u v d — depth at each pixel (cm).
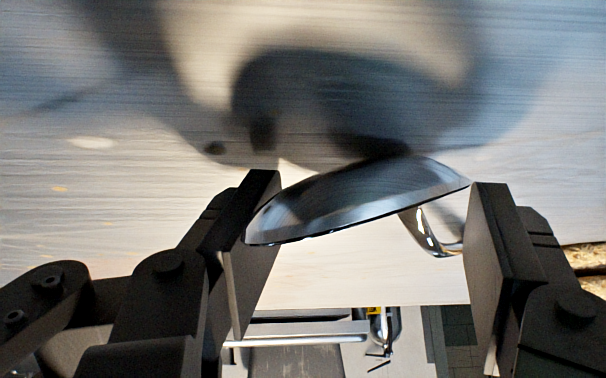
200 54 7.3
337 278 32.4
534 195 15.2
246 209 9.3
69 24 6.5
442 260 26.8
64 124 9.3
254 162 11.6
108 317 7.2
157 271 7.2
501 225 8.5
